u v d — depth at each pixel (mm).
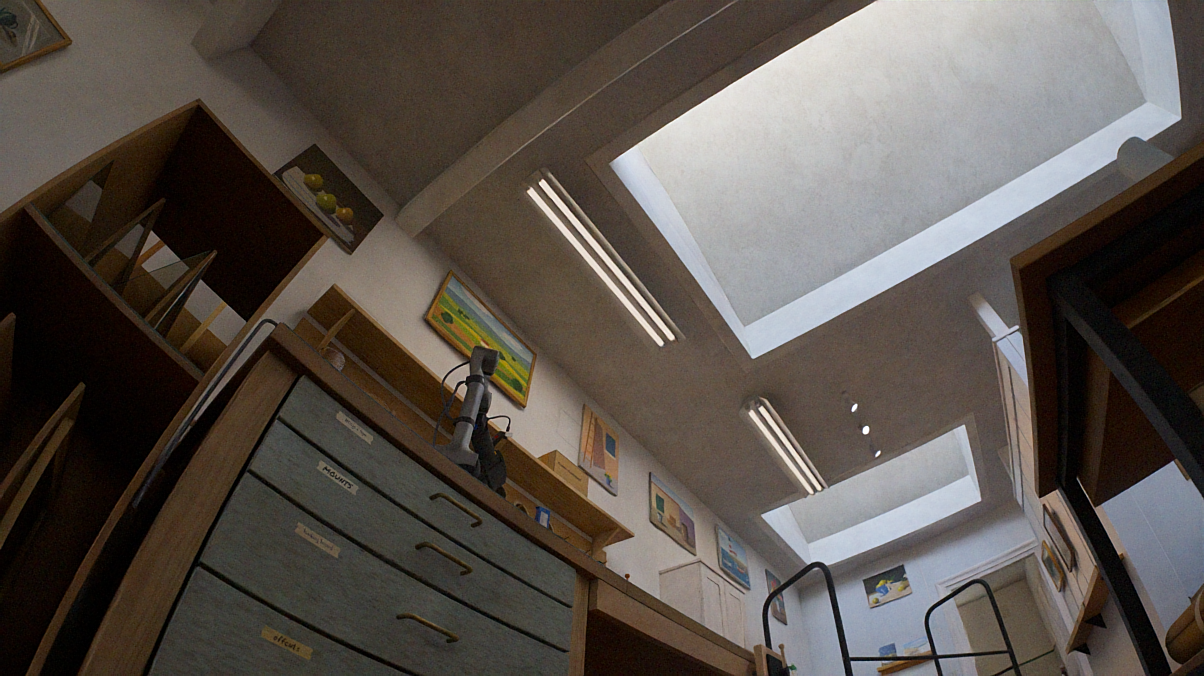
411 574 830
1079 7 2233
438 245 2747
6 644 536
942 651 3805
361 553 764
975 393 3353
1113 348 459
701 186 3334
